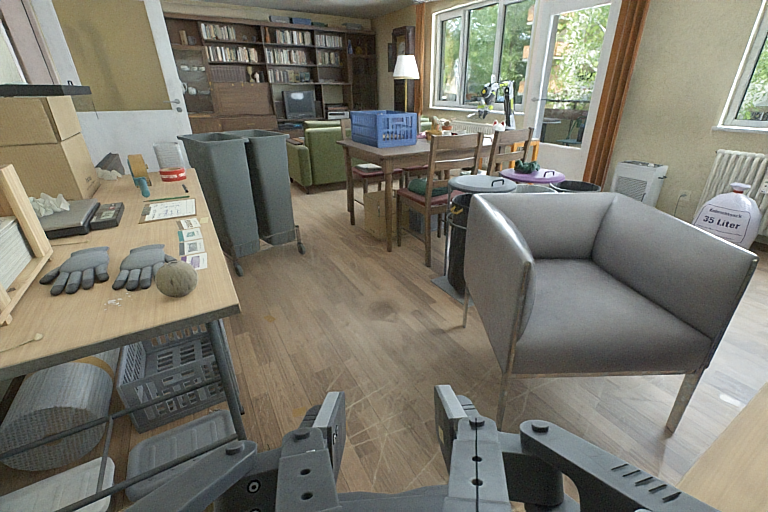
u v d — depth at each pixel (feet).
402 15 19.568
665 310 3.935
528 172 6.899
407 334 5.912
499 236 3.803
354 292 7.137
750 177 8.577
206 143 6.518
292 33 19.925
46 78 9.846
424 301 6.833
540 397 4.702
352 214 10.525
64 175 4.099
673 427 4.188
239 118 19.269
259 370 5.155
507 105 9.886
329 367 5.210
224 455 0.323
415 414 4.456
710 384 4.909
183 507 0.255
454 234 6.628
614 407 4.554
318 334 5.913
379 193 10.012
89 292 2.473
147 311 2.261
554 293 4.062
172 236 3.417
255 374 5.083
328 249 9.057
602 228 4.830
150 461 3.426
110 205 4.005
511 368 3.691
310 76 21.802
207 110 19.643
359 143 9.316
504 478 0.244
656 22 9.806
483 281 4.390
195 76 18.814
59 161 4.033
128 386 3.928
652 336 3.645
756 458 1.360
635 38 9.906
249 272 7.918
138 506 0.256
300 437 0.347
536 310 3.899
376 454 3.968
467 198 7.009
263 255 8.730
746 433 1.459
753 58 8.570
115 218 3.624
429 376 5.047
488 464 0.261
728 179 9.116
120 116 10.892
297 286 7.355
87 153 4.960
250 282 7.508
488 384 4.910
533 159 10.235
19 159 3.858
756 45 8.479
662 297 3.922
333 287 7.317
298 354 5.466
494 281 3.928
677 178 10.202
